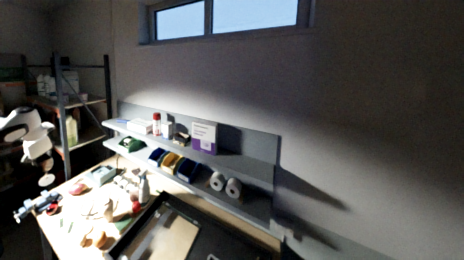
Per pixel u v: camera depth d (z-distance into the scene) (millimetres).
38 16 2194
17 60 1787
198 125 935
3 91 1959
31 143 781
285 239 854
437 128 544
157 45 1196
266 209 788
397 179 607
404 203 604
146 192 1045
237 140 928
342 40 649
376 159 633
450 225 551
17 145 1803
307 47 714
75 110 1705
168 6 1276
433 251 578
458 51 506
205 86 1022
